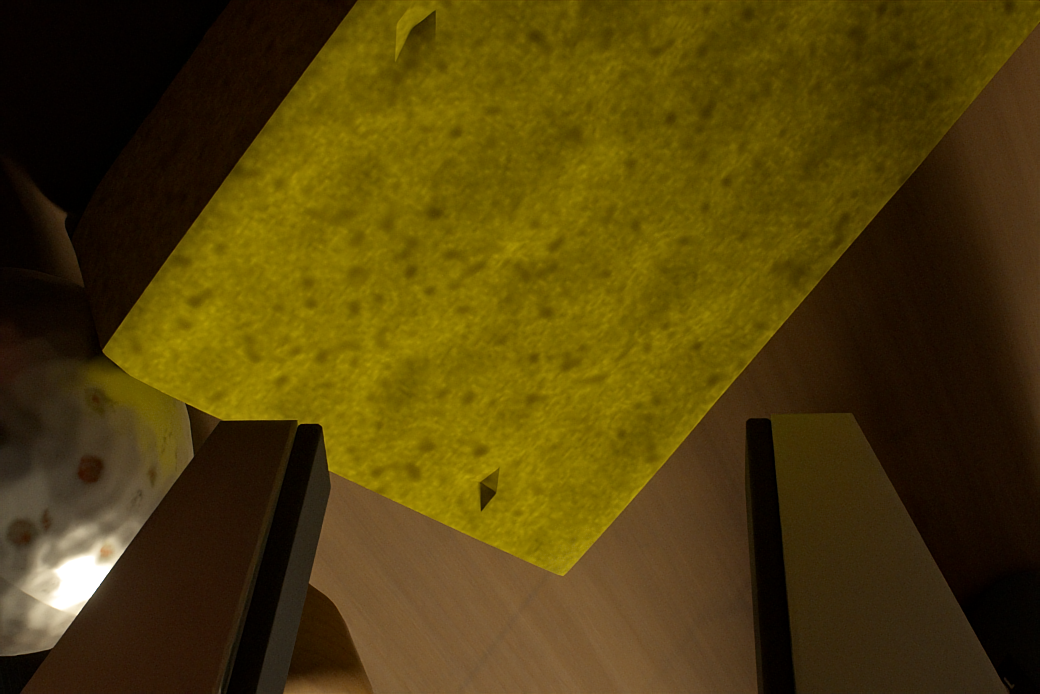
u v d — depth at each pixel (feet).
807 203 0.675
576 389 0.690
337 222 0.615
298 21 0.594
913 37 0.652
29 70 0.653
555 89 0.609
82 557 0.608
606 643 0.920
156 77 0.672
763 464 0.455
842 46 0.646
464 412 0.673
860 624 0.399
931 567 0.414
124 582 0.427
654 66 0.619
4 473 0.589
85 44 0.655
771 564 0.423
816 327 0.852
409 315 0.643
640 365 0.694
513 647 0.899
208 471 0.464
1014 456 0.949
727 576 0.924
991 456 0.943
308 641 0.720
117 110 0.674
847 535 0.426
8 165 0.671
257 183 0.596
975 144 0.824
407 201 0.618
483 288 0.647
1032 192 0.852
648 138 0.634
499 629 0.889
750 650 0.961
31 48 0.649
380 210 0.617
